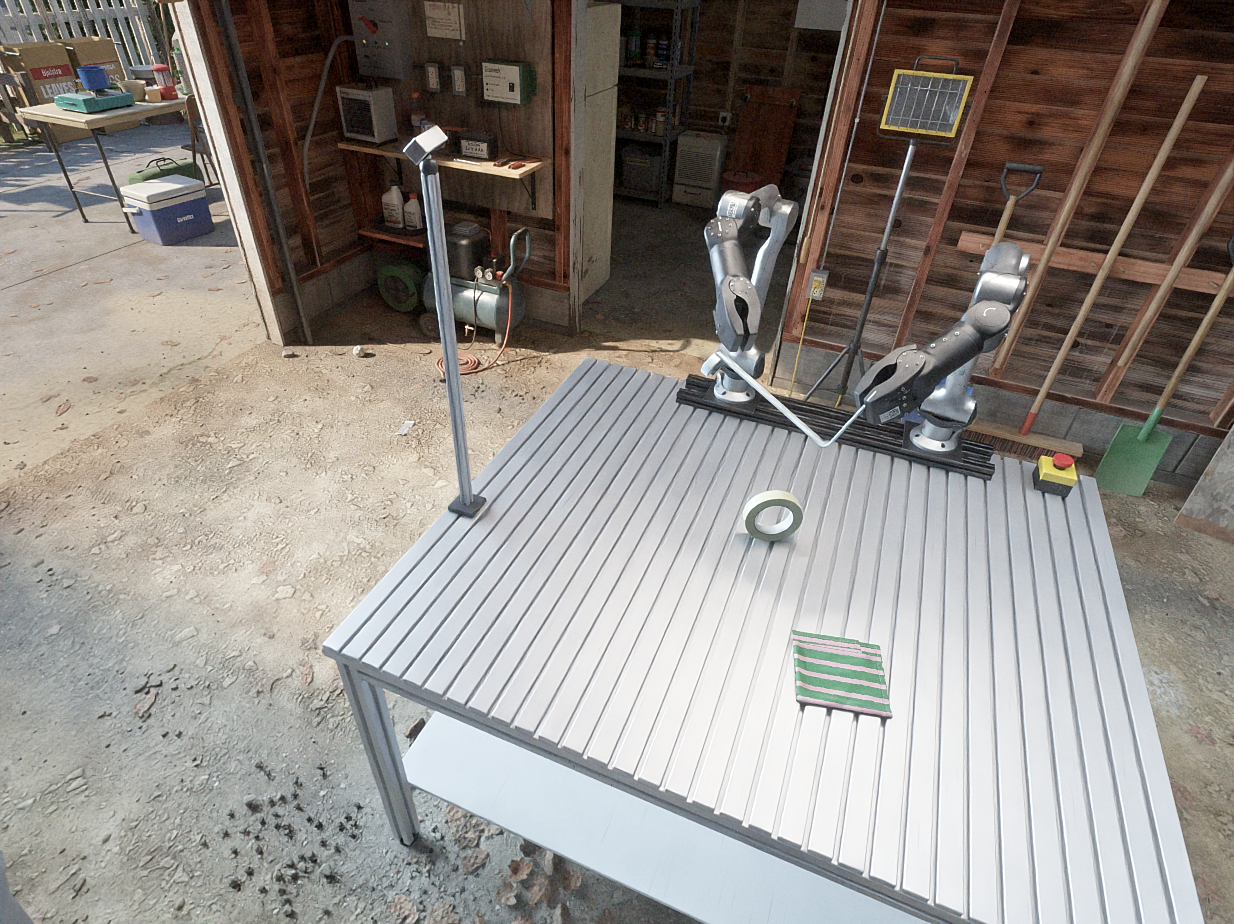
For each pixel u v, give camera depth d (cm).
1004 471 163.9
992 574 136.3
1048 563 139.3
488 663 115.7
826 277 292.2
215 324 368.3
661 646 121.2
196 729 185.8
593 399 181.8
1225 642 221.8
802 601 130.5
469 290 343.2
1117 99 221.0
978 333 112.6
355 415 304.9
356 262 384.1
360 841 164.5
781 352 325.5
